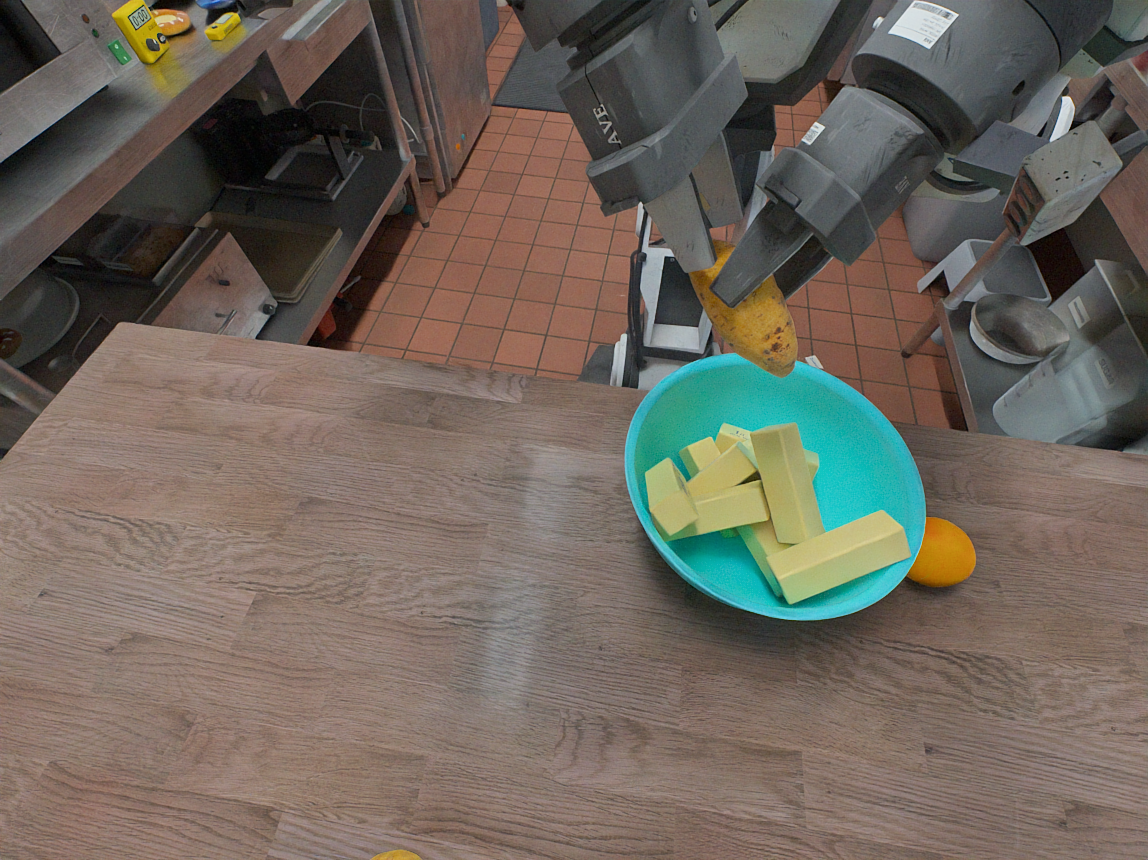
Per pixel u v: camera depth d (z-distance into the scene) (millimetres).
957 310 1545
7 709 487
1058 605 546
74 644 518
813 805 453
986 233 1883
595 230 2118
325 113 2080
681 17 239
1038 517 599
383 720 485
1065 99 413
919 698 498
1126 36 256
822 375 536
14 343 1004
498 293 1919
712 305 332
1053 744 479
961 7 235
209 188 1745
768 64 503
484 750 473
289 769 464
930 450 646
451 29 1949
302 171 1775
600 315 1863
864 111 261
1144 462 639
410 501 604
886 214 317
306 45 1186
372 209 1703
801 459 471
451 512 597
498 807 450
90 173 797
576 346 1784
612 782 461
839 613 407
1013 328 1477
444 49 1918
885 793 458
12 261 717
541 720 486
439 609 539
